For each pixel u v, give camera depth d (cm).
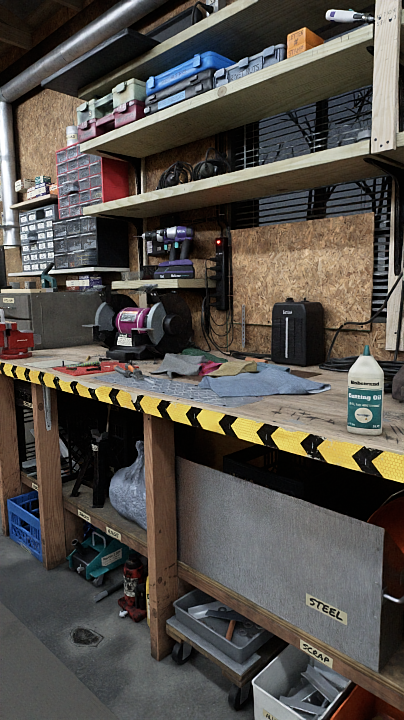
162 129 201.1
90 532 226.4
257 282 202.4
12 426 225.2
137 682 142.3
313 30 171.3
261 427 106.4
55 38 291.5
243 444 211.0
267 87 160.4
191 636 140.9
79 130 229.3
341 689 134.6
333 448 94.2
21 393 222.7
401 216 156.9
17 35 304.6
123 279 265.8
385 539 103.0
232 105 175.8
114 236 255.9
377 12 127.8
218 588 140.1
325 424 101.9
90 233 250.1
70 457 215.8
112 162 248.8
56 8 290.1
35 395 189.8
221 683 141.5
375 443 89.2
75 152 270.4
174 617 149.2
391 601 108.5
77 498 198.5
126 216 241.7
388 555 104.9
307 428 99.3
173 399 127.1
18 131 336.7
